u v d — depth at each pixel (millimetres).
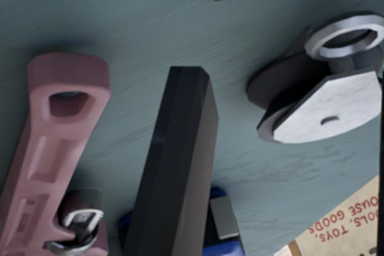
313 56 292
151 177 169
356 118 344
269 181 507
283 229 669
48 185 345
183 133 176
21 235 418
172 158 171
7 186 371
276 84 326
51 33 260
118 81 309
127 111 340
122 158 396
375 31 286
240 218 588
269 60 325
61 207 407
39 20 250
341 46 299
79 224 416
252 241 686
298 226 673
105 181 425
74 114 288
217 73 325
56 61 260
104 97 272
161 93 330
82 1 246
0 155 352
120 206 479
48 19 251
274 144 435
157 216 162
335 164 508
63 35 263
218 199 477
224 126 388
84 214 401
